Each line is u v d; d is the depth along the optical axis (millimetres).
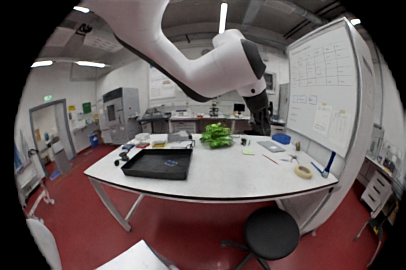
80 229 441
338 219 576
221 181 439
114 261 174
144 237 715
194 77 176
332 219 629
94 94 2520
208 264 566
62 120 1293
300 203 689
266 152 700
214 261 591
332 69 271
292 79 736
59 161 941
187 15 1403
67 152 1649
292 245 308
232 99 2807
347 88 216
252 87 238
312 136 608
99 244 444
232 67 143
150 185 397
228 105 2816
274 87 2303
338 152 364
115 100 2017
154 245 666
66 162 1188
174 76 165
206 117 2362
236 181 437
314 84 487
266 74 2398
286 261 468
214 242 758
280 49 1937
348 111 256
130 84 2602
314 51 344
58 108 1001
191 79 178
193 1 884
